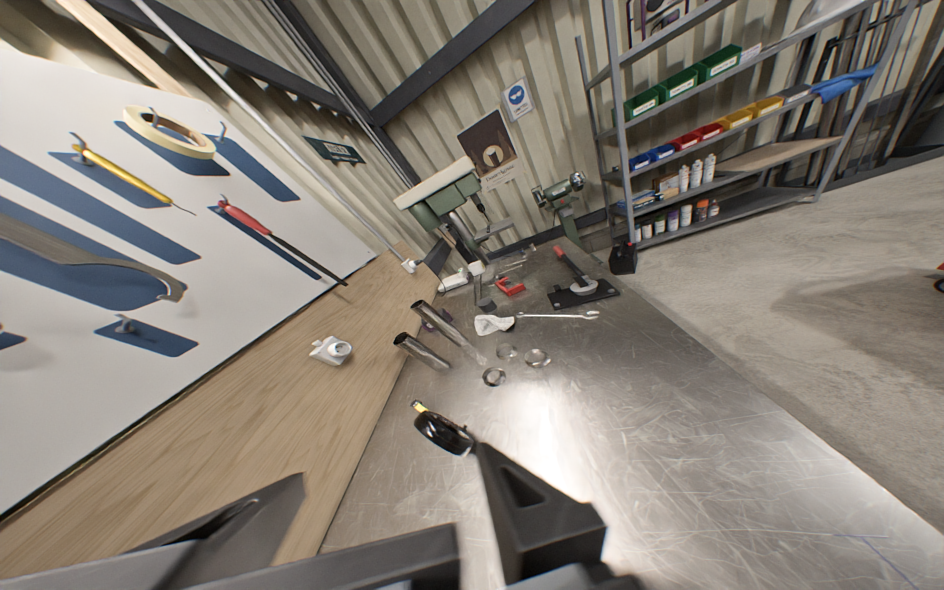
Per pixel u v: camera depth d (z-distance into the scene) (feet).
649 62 4.717
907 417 2.216
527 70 4.913
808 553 0.651
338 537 1.286
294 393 1.508
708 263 5.048
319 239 2.209
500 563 0.246
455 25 4.457
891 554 0.600
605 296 1.921
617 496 0.920
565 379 1.469
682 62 4.645
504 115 5.544
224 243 1.493
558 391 1.421
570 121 5.542
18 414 0.754
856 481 0.710
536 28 4.428
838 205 4.753
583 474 1.027
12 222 0.836
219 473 1.094
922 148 4.765
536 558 0.202
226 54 2.358
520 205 7.217
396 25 4.540
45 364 0.827
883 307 3.008
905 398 2.316
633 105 4.596
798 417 2.538
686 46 4.551
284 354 1.559
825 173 4.692
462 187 3.984
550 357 1.676
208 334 1.235
